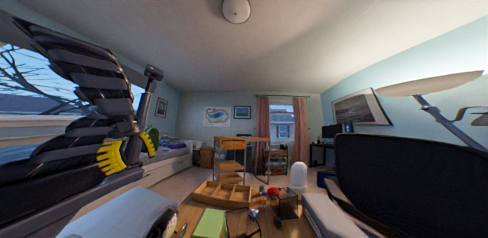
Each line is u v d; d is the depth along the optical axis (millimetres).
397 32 1155
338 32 1068
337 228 208
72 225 374
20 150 900
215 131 3137
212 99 3390
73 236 304
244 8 863
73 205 260
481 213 479
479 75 1046
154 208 361
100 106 178
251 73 2328
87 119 281
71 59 191
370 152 594
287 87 2903
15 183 242
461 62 1191
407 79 1336
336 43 1203
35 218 242
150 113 2205
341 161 631
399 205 516
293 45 1394
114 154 178
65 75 180
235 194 412
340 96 2175
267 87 3005
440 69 1235
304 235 236
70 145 264
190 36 1280
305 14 915
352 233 209
